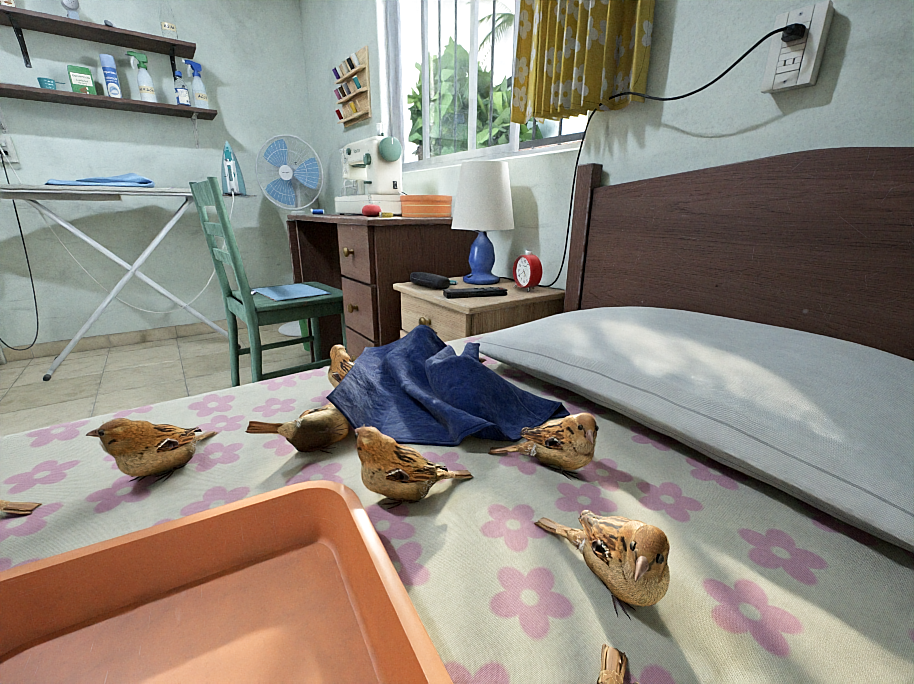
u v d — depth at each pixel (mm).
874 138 660
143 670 258
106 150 2169
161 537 313
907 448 358
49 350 2240
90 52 2042
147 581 309
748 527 382
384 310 1331
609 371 542
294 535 359
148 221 2348
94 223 2216
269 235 2737
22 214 2052
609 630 288
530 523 386
